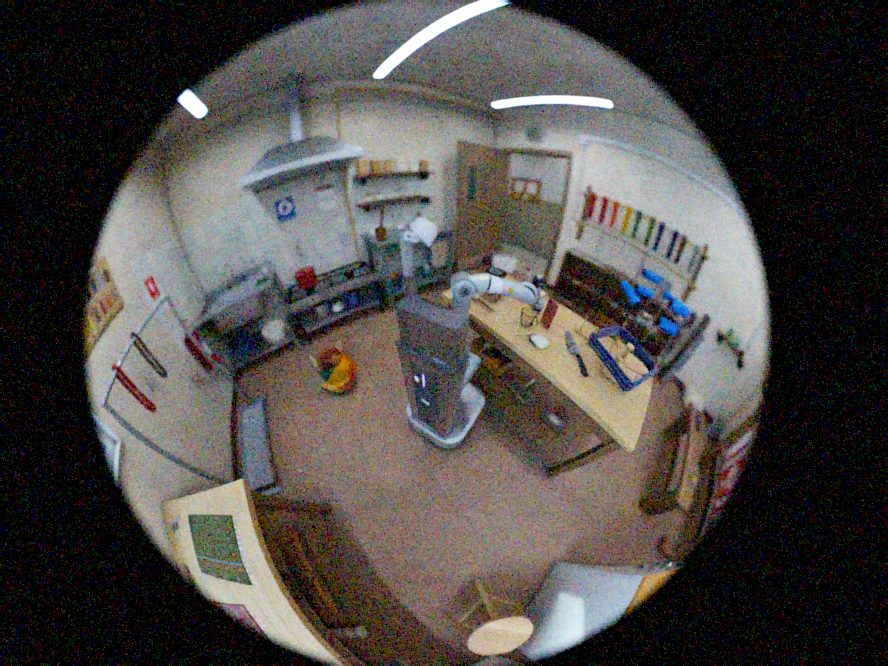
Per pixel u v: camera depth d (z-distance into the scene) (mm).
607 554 392
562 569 417
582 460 722
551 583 372
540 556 587
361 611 287
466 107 1578
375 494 1003
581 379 715
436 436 1093
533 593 374
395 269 2806
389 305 2450
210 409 980
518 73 641
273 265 1772
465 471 1113
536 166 2851
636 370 601
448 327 517
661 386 1282
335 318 2092
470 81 1000
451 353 571
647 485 646
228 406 1268
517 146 1951
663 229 874
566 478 958
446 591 497
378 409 1483
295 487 963
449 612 363
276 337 1793
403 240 576
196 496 250
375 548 725
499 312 1083
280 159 887
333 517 852
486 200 2569
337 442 1265
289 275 1962
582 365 756
